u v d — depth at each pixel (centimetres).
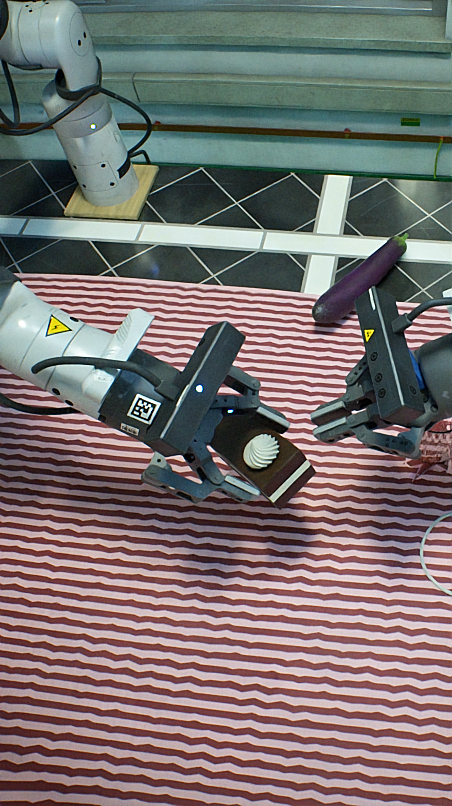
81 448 84.7
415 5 189.7
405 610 73.4
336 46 185.3
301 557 76.7
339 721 67.0
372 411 61.5
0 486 81.6
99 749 65.0
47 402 88.6
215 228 107.4
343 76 194.9
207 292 99.6
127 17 191.6
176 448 52.7
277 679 69.3
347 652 70.9
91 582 75.0
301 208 110.2
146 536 78.2
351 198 111.5
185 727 66.5
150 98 200.9
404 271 102.2
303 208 110.2
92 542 77.6
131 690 68.4
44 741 65.3
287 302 98.5
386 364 54.1
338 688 68.9
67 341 57.0
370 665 70.2
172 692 68.4
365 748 65.6
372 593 74.4
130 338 55.7
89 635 71.6
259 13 191.3
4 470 82.9
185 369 57.4
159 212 109.6
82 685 68.5
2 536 77.8
